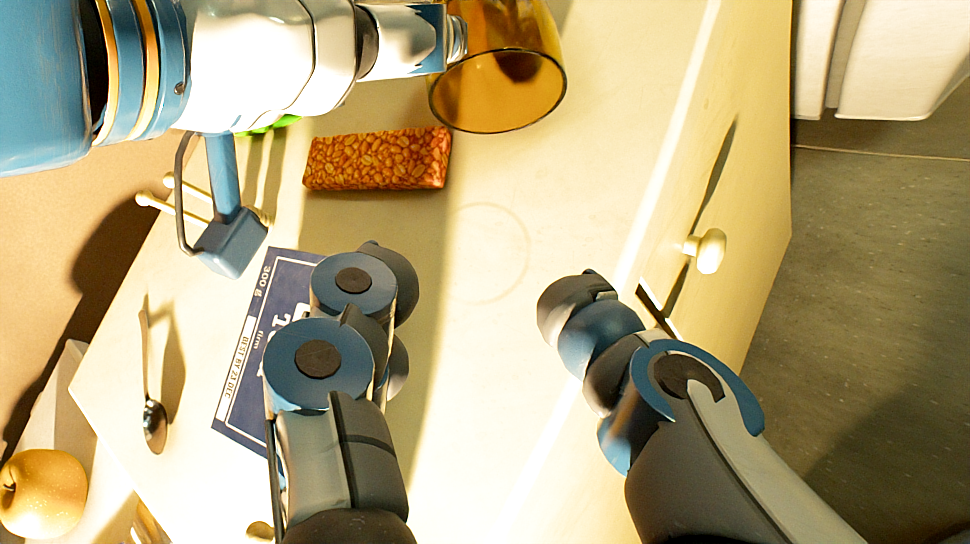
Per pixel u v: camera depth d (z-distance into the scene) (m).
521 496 0.267
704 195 0.388
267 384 0.111
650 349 0.128
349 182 0.410
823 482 0.831
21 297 0.760
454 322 0.330
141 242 0.858
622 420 0.124
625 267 0.283
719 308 0.567
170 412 0.451
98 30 0.160
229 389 0.362
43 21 0.144
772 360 0.887
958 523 0.759
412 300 0.140
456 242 0.350
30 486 0.541
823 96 0.897
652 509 0.104
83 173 0.777
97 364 0.543
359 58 0.198
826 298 0.884
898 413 0.827
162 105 0.176
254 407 0.343
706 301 0.500
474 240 0.343
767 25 0.416
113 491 0.567
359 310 0.127
